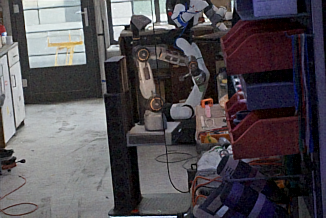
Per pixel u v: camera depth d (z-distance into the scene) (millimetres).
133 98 10101
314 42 1807
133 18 5801
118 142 5780
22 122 10160
